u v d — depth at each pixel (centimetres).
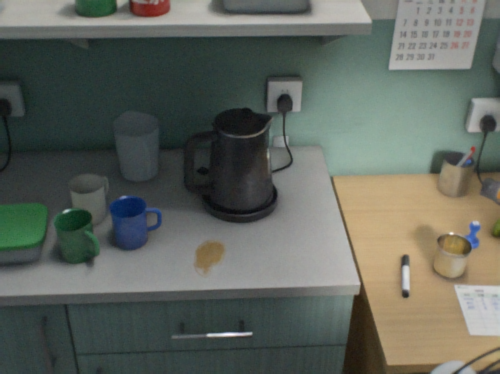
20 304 134.2
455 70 170.1
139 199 144.6
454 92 173.7
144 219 142.2
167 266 140.1
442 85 172.3
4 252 143.1
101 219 151.6
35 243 136.1
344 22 121.9
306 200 159.8
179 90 168.9
